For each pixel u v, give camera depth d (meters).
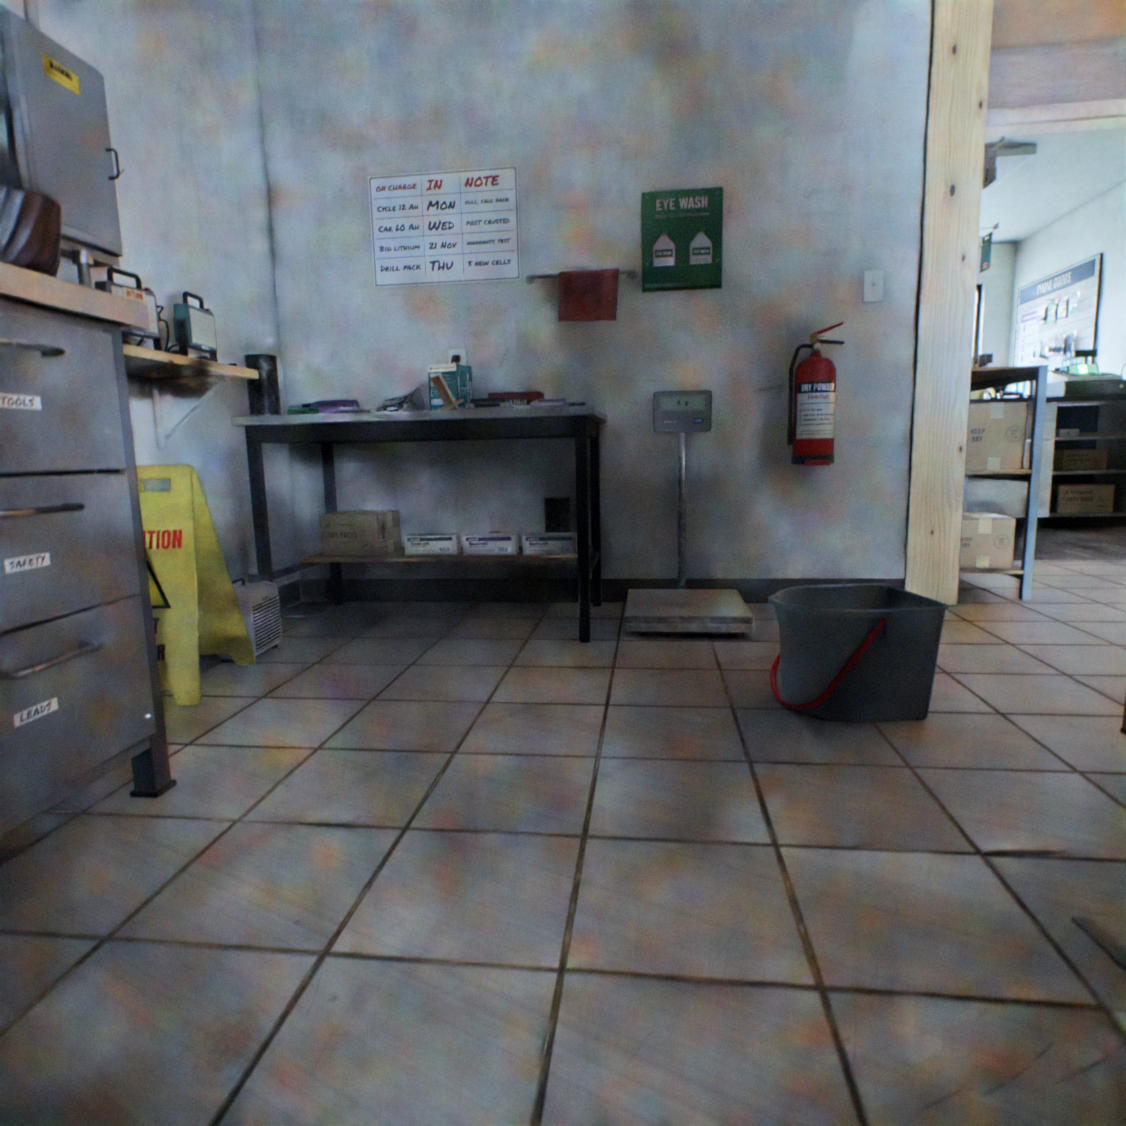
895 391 2.663
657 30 2.579
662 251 2.628
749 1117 0.664
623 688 1.868
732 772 1.369
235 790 1.343
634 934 0.918
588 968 0.860
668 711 1.696
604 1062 0.727
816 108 2.553
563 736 1.561
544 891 1.012
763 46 2.544
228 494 2.565
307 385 2.942
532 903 0.986
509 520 2.921
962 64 2.459
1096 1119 0.654
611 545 2.884
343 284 2.860
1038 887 0.996
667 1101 0.682
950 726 1.567
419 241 2.793
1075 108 3.297
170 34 2.265
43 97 1.670
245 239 2.681
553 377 2.812
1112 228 5.205
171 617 1.836
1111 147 4.465
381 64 2.715
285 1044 0.759
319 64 2.744
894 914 0.945
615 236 2.704
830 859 1.074
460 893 1.012
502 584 2.963
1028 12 3.037
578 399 2.813
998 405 2.736
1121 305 5.110
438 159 2.742
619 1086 0.699
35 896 1.029
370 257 2.831
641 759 1.441
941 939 0.895
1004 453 2.761
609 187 2.680
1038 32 3.188
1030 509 2.722
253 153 2.737
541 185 2.709
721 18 2.548
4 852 1.148
